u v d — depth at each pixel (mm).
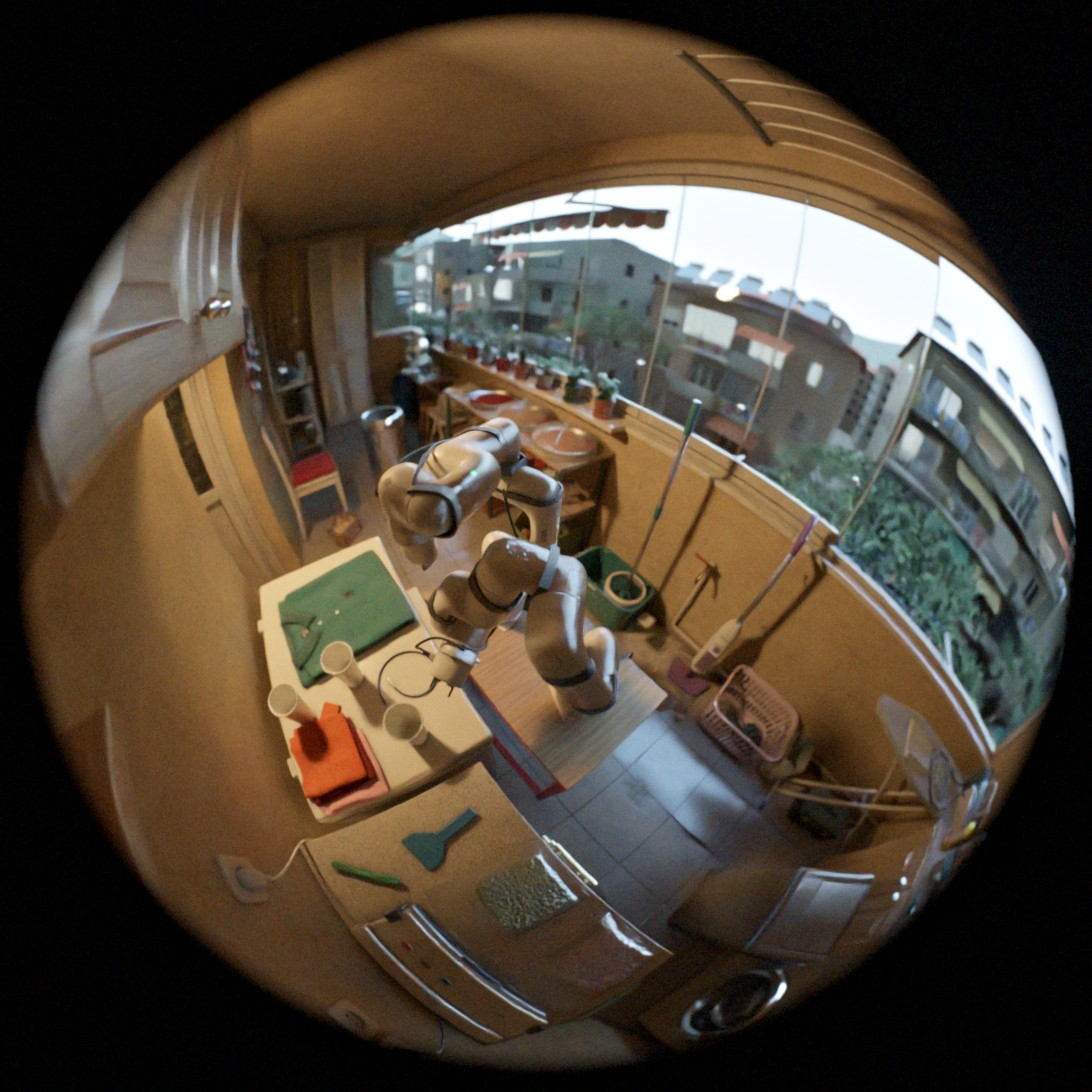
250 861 170
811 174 282
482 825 456
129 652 168
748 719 1431
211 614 500
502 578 451
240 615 672
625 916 705
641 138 609
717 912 518
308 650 678
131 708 126
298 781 516
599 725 719
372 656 717
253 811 278
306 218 1326
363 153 624
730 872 710
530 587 465
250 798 297
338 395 3290
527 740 678
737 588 1392
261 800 325
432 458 470
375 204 1556
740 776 1195
